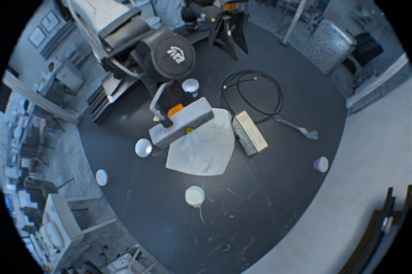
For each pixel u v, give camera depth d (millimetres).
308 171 352
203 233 310
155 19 971
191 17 379
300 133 389
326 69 1400
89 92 1548
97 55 240
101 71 1671
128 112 417
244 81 445
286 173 354
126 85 397
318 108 418
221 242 300
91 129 402
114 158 371
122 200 332
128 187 346
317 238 335
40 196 513
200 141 326
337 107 423
